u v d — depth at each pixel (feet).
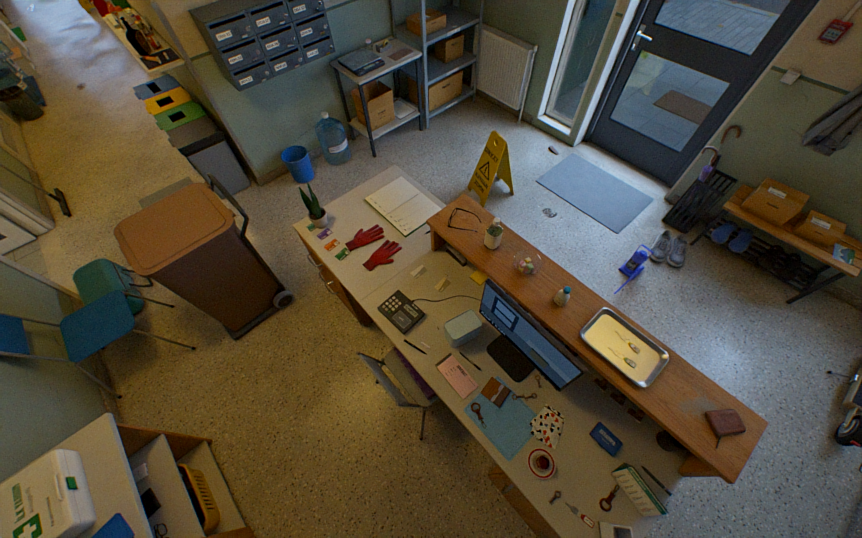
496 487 6.169
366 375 7.564
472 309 5.185
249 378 7.604
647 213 9.836
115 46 16.447
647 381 4.128
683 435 3.834
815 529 5.902
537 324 4.114
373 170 11.163
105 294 7.902
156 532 4.917
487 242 5.173
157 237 5.981
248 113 9.301
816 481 6.272
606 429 4.574
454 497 6.304
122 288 8.104
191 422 7.143
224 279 6.818
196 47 7.676
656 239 9.228
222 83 8.451
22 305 6.945
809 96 6.708
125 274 8.772
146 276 5.630
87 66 15.468
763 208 7.589
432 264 6.159
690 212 9.603
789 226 7.603
